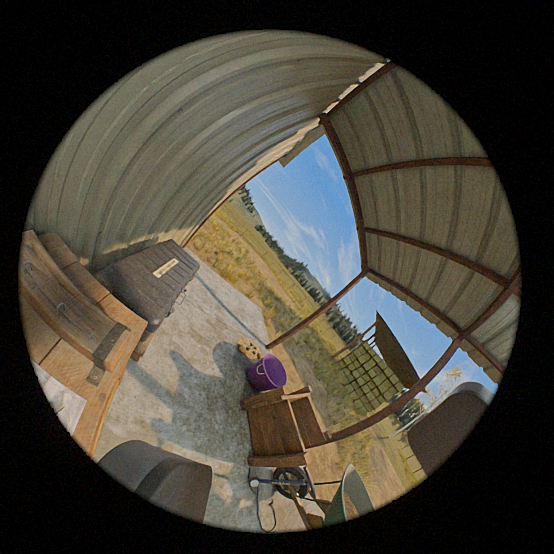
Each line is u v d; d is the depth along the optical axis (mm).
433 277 703
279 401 834
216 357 1226
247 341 1947
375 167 716
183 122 203
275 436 595
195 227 1803
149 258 570
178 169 460
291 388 1797
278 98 278
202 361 1041
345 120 540
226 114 290
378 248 1437
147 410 341
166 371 672
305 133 1070
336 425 1589
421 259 797
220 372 1109
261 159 1267
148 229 675
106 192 167
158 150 245
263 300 4261
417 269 898
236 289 3063
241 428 706
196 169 595
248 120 417
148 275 512
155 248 665
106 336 110
